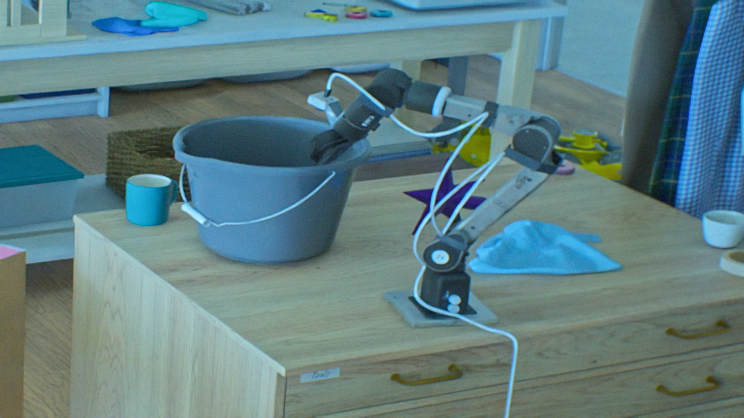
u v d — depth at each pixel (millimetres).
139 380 3592
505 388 3337
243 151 3687
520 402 3366
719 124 3909
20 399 3922
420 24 5457
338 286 3425
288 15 5426
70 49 5014
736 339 3537
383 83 3176
